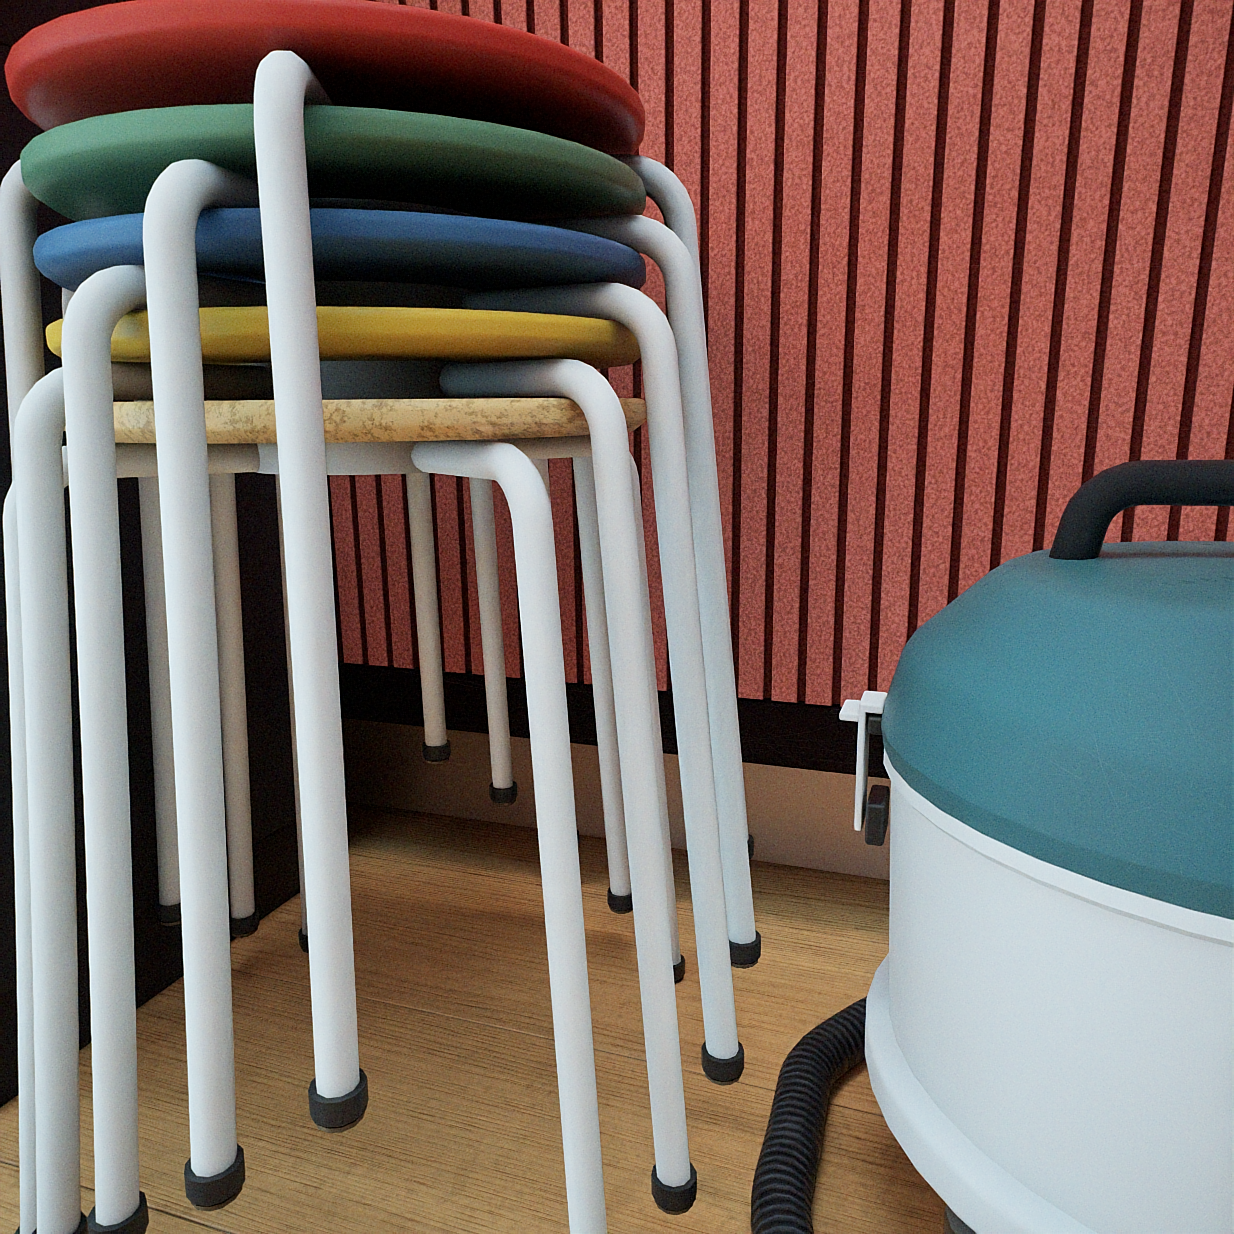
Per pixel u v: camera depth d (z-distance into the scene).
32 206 0.528
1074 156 0.668
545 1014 0.738
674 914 0.762
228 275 0.464
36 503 0.433
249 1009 0.752
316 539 0.384
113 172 0.427
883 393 0.740
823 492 0.764
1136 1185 0.384
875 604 0.775
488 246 0.424
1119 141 0.658
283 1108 0.646
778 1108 0.596
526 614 0.433
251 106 0.389
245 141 0.393
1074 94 0.661
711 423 0.581
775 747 0.821
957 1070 0.449
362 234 0.403
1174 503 0.478
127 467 0.493
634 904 0.489
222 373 0.488
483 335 0.429
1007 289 0.691
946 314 0.708
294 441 0.377
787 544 0.782
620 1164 0.593
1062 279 0.685
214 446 0.515
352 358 0.473
